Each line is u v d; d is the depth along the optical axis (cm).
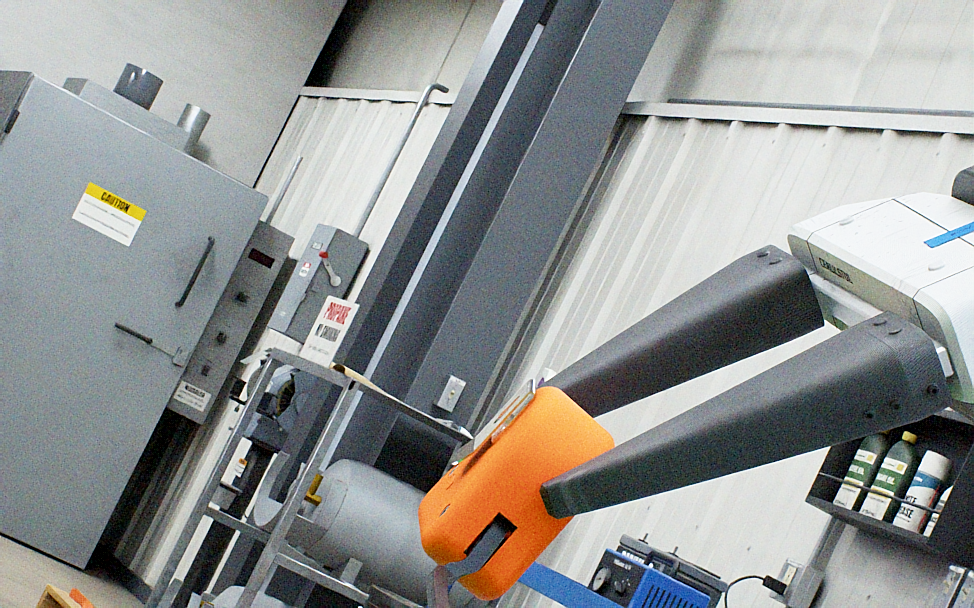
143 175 1037.4
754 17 816.0
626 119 836.9
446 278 839.6
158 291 1044.1
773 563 625.7
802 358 80.5
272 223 1137.7
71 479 1038.7
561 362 792.5
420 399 799.6
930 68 700.5
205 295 1051.1
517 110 842.9
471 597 731.5
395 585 726.0
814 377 78.8
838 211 90.5
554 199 809.1
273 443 900.0
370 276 846.1
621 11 811.2
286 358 762.0
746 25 818.9
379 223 1006.7
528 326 828.0
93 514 1043.2
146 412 1047.0
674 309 89.5
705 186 755.3
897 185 658.8
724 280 90.0
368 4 1209.0
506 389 820.5
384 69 1144.3
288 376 901.8
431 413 801.3
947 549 546.1
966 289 79.3
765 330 88.7
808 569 597.6
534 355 808.4
